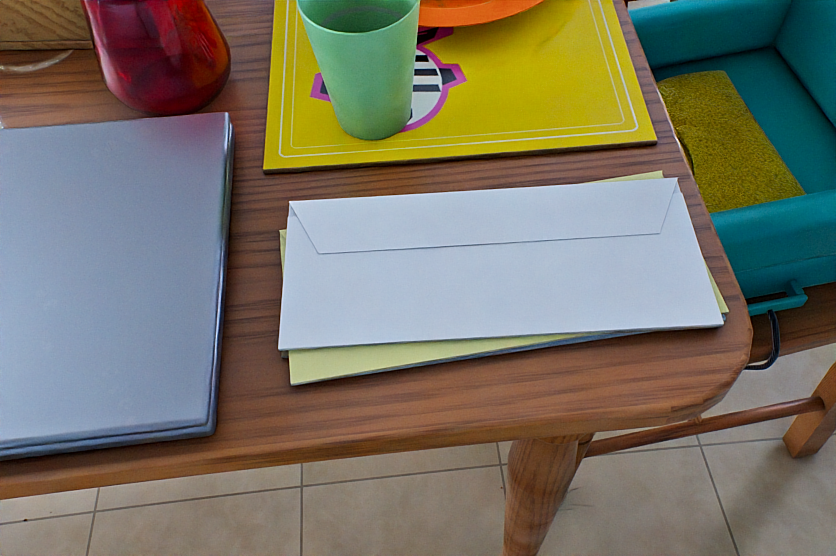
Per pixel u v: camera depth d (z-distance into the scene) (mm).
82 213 453
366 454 401
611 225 445
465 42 556
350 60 435
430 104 520
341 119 494
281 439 388
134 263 430
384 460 1159
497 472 1141
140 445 390
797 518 1087
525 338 408
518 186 480
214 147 481
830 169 767
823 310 761
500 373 404
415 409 394
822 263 726
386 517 1110
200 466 392
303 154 498
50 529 1126
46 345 402
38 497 1155
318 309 421
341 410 396
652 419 397
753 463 1134
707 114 806
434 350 406
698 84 832
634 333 414
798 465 1130
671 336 413
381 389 402
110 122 497
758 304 724
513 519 764
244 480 1152
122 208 454
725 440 1155
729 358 404
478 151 493
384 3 476
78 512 1138
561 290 421
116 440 380
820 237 664
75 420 376
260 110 531
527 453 618
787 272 727
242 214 477
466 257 437
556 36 555
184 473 397
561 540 1080
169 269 427
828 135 793
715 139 785
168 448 389
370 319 416
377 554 1081
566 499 1113
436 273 432
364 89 456
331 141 504
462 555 1074
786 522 1084
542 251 437
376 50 430
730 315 419
